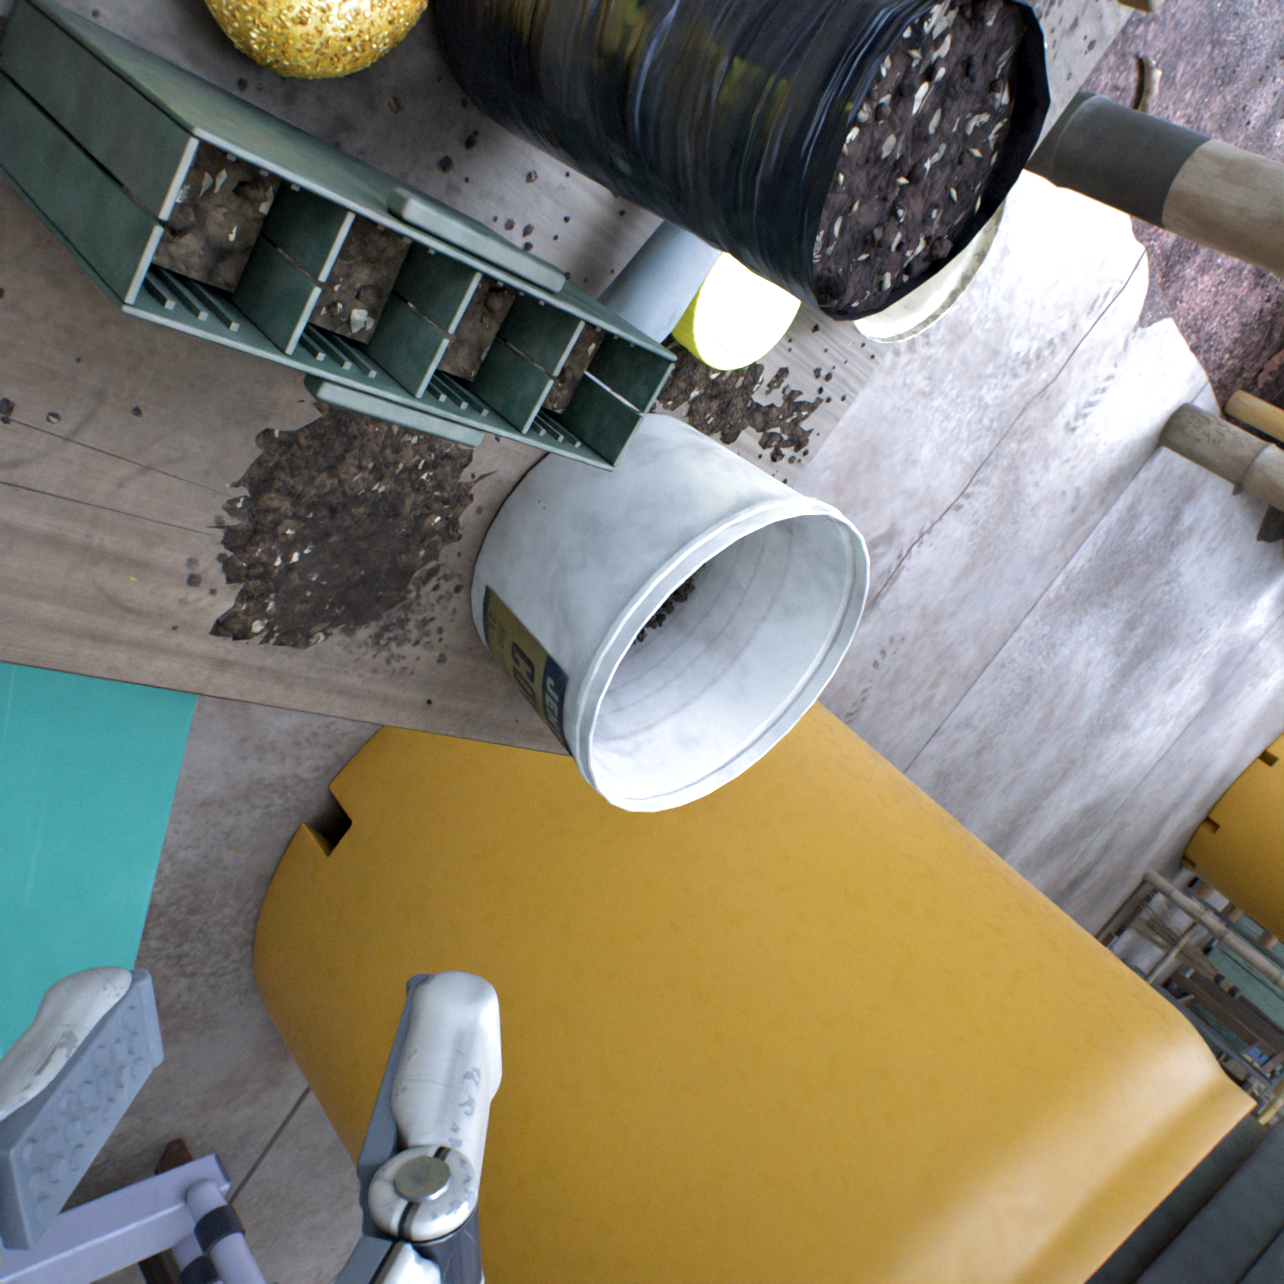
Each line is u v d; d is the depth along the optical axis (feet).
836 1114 3.715
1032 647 9.370
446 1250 0.407
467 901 4.494
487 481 1.718
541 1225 3.972
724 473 1.688
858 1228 3.519
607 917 4.268
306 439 1.474
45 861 2.256
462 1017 0.507
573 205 1.528
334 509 1.559
